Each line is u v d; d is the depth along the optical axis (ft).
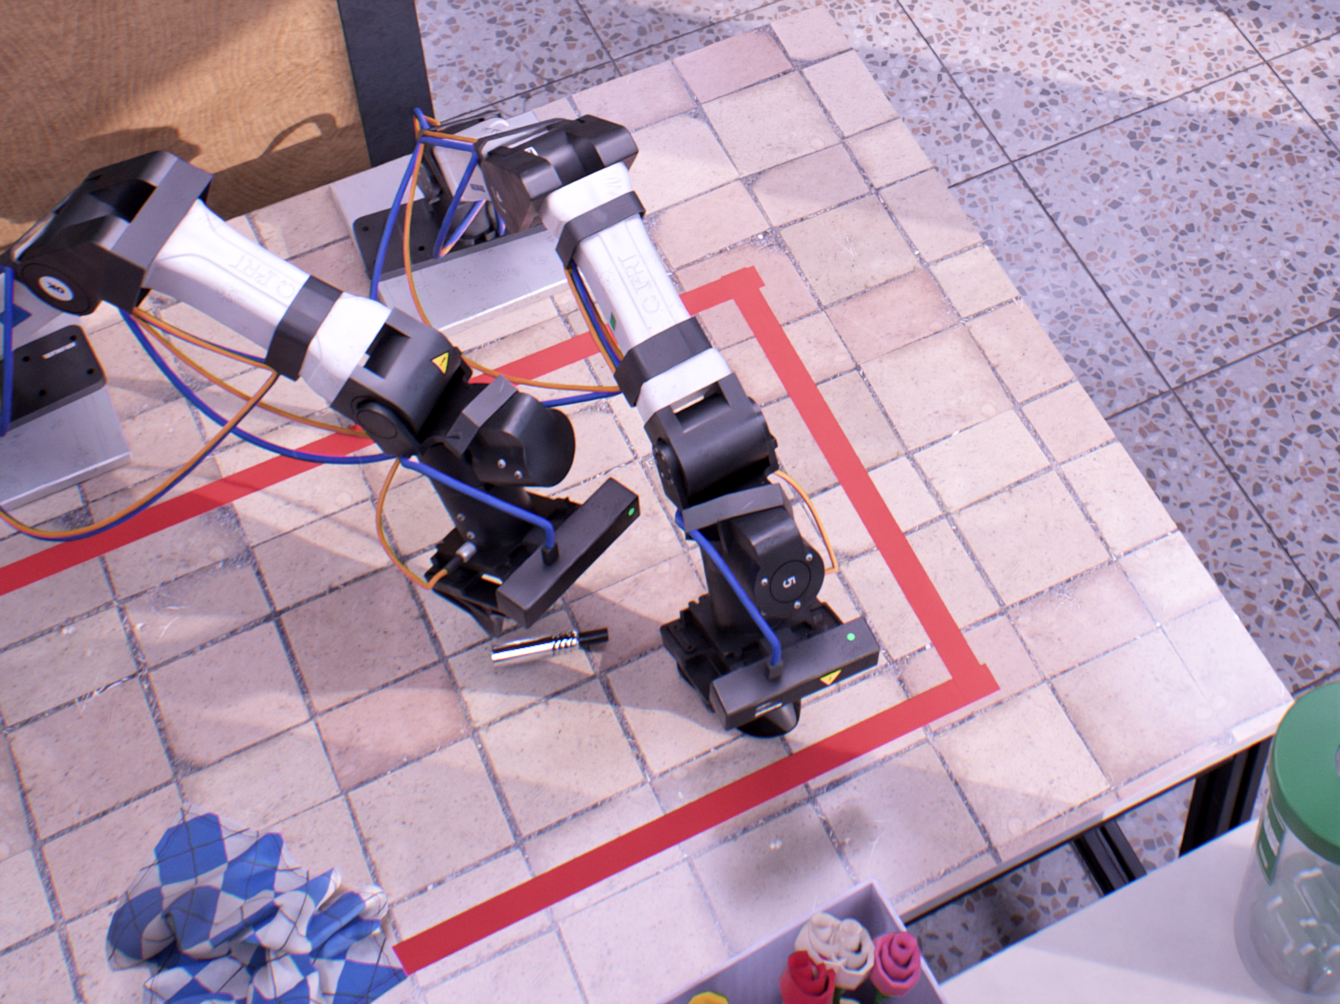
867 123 7.881
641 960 6.107
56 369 7.105
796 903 6.206
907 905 6.209
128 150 7.635
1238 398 10.146
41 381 7.078
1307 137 11.080
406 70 7.973
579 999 6.044
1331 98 11.237
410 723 6.499
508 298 7.338
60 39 7.210
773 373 7.240
